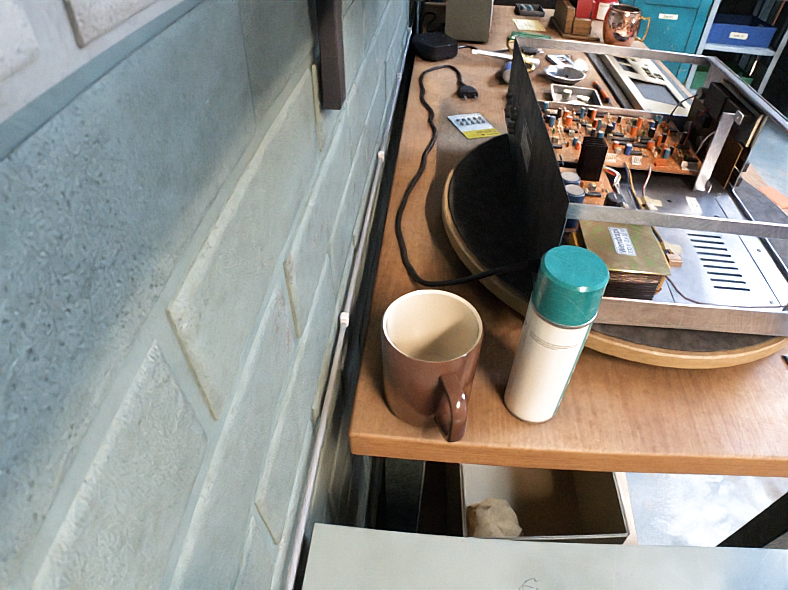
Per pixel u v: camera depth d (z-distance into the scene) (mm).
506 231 568
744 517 1183
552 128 683
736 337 452
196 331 180
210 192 183
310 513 419
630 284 435
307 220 332
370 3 526
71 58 105
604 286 335
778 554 347
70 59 105
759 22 2807
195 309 178
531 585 345
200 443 192
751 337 451
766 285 481
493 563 358
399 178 726
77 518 117
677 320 438
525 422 443
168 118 146
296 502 359
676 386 464
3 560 90
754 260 508
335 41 305
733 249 522
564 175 517
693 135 686
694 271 497
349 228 519
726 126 543
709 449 415
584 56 1126
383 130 769
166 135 147
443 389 398
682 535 1163
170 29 143
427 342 472
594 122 684
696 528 1173
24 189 92
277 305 285
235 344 221
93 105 111
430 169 743
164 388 162
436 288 565
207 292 188
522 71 598
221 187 192
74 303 111
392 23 782
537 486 1076
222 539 217
